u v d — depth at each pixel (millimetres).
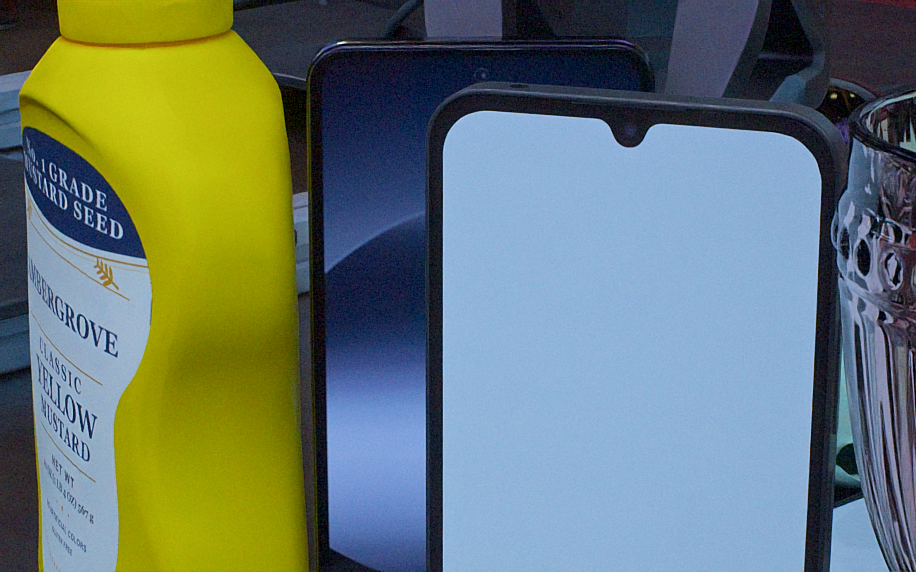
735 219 436
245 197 538
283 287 546
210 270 535
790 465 444
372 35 1264
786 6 557
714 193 437
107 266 547
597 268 448
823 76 572
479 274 456
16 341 832
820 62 571
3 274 820
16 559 672
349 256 541
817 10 565
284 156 549
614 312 449
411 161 536
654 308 446
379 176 536
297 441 569
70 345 566
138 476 554
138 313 543
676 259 442
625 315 448
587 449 458
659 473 454
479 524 469
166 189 532
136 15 544
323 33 1270
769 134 430
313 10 1341
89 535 574
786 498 446
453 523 471
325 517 557
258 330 546
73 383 569
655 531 457
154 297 539
